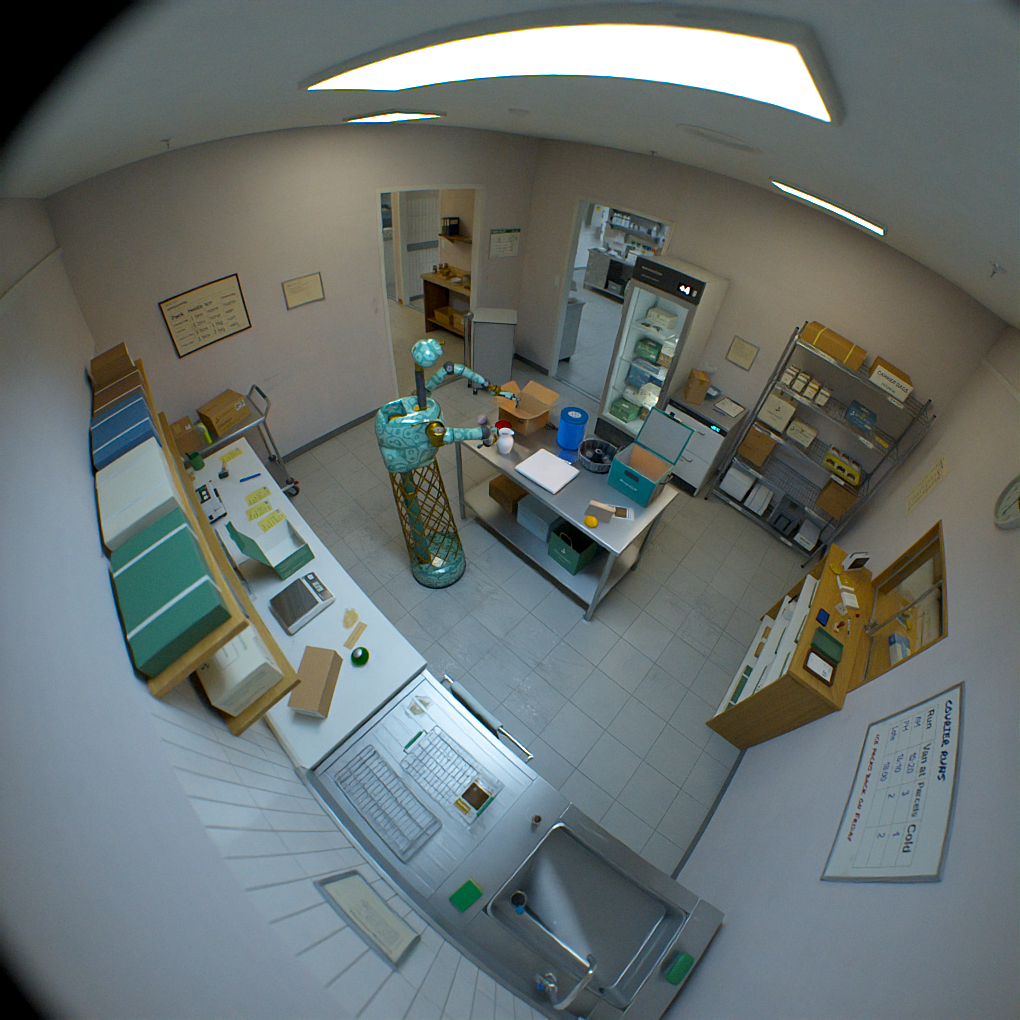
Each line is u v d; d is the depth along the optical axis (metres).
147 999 0.110
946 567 1.407
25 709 0.194
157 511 0.721
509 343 3.762
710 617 2.967
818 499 3.159
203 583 0.654
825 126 0.434
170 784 0.419
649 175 2.588
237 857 0.446
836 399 2.864
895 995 0.428
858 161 0.546
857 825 0.976
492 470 3.484
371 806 1.150
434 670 2.323
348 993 0.368
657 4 0.206
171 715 0.570
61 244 0.723
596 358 5.283
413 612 2.525
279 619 1.441
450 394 4.113
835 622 1.892
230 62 0.244
